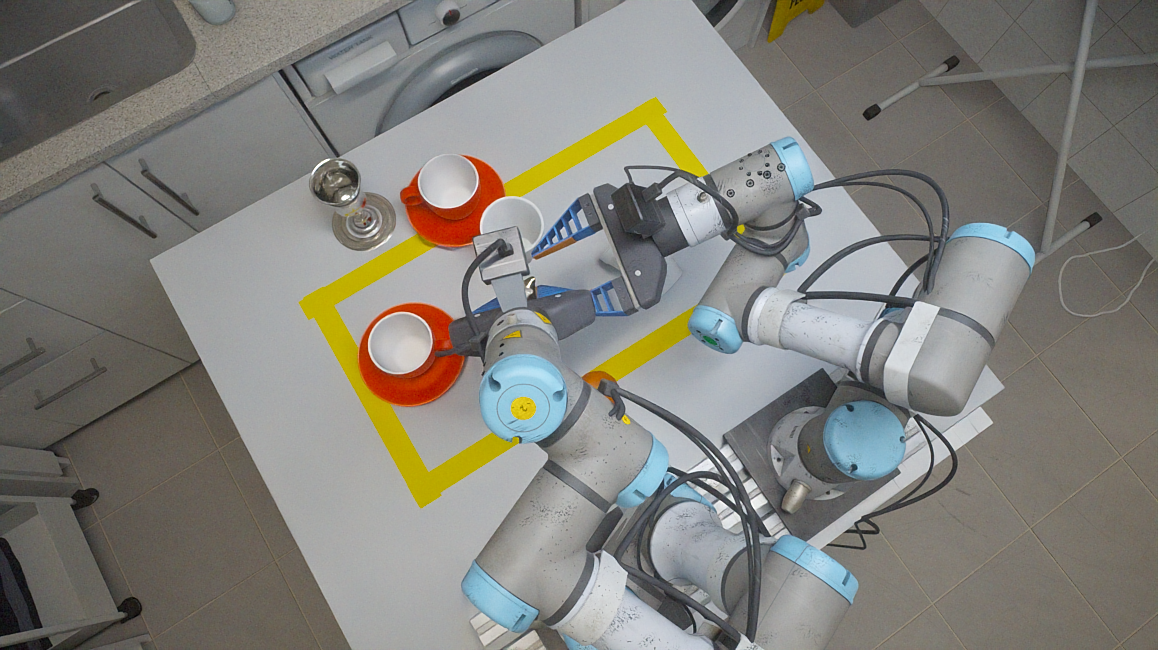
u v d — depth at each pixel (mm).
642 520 570
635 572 551
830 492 960
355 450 1032
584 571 525
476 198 1061
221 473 1831
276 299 1091
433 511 1010
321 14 1153
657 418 1051
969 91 2171
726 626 547
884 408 807
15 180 1066
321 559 991
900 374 602
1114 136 1934
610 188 751
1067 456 1878
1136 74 1792
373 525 1004
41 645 1597
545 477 534
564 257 1117
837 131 2127
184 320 1079
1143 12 1698
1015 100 2147
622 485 540
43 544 1684
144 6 1385
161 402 1877
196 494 1816
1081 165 2071
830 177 1161
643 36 1228
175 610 1742
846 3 2184
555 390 494
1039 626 1764
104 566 1766
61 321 1388
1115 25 1771
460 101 1188
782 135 1181
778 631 553
